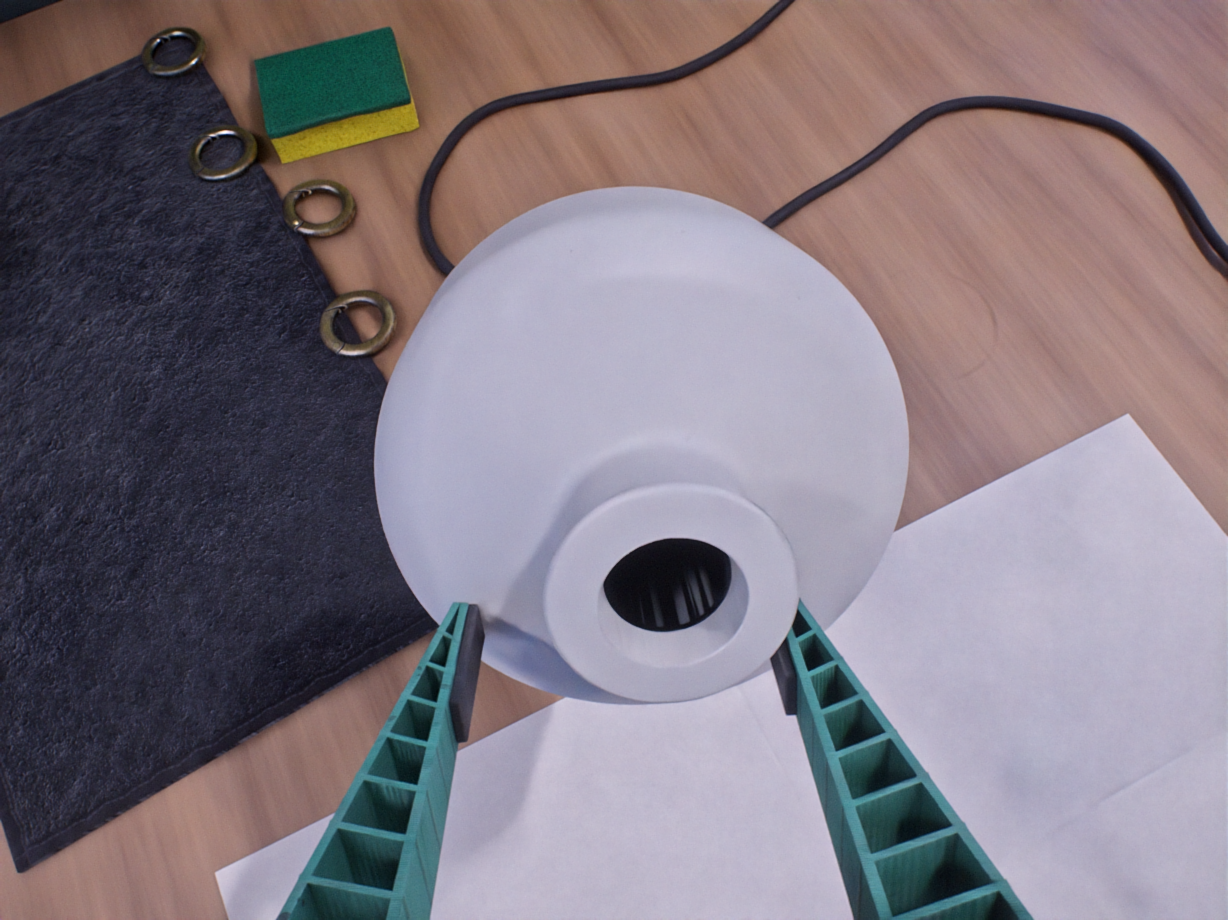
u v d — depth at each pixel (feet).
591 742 1.284
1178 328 1.489
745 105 1.714
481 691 1.321
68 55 1.857
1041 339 1.493
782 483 0.578
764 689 1.300
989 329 1.505
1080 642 1.302
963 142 1.655
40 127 1.767
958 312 1.520
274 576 1.389
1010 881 1.189
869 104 1.700
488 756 1.283
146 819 1.275
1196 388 1.446
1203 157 1.617
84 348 1.565
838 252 1.578
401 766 0.506
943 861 0.412
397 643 1.340
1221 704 1.259
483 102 1.749
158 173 1.706
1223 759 1.232
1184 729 1.249
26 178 1.719
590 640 0.509
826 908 1.188
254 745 1.307
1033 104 1.659
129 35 1.870
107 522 1.437
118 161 1.722
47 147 1.746
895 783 0.467
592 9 1.829
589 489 0.536
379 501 0.616
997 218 1.588
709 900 1.199
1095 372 1.466
